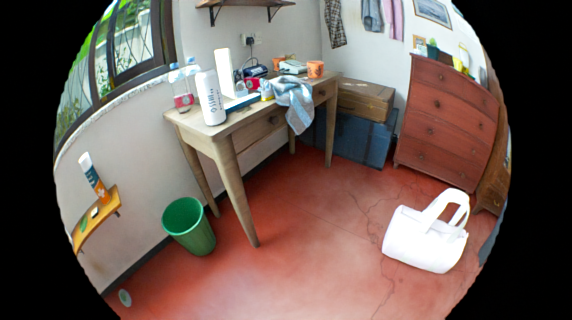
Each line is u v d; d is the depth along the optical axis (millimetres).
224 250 950
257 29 1004
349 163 1502
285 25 1175
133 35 573
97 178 454
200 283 765
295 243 975
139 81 654
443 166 1034
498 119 460
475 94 599
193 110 674
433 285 545
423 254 625
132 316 387
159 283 712
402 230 714
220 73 730
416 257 648
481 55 458
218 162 609
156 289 671
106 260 528
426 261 609
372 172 1387
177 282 746
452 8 388
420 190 1156
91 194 481
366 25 1229
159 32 625
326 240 970
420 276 640
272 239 1006
